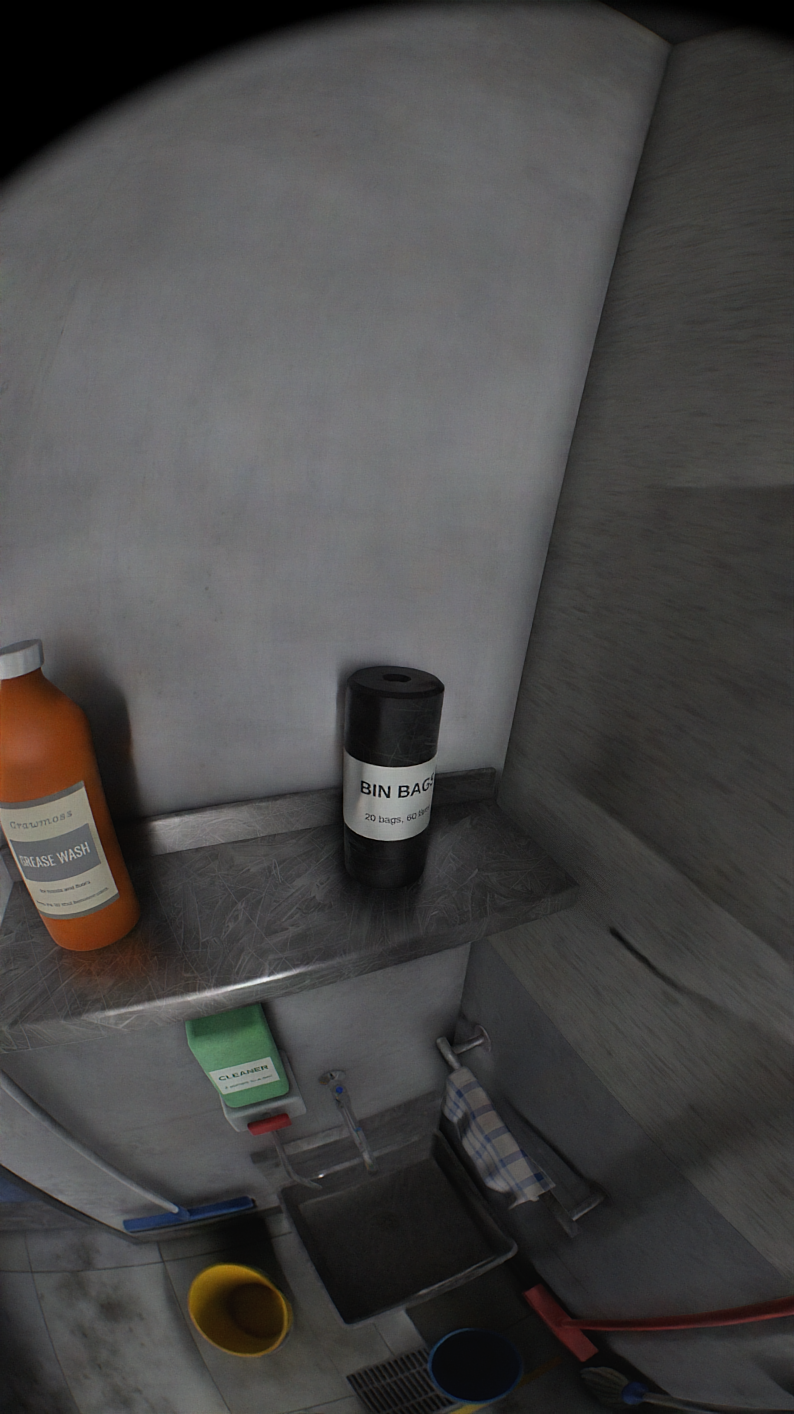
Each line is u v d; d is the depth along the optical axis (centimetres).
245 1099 52.9
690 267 22.5
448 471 37.0
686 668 36.9
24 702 17.8
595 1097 56.0
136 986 26.3
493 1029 77.4
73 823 22.7
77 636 25.5
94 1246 62.3
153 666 31.4
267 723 40.8
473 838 52.7
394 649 44.7
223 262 13.8
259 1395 45.1
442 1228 99.3
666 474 33.6
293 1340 67.0
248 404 24.0
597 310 31.8
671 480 33.4
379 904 40.9
